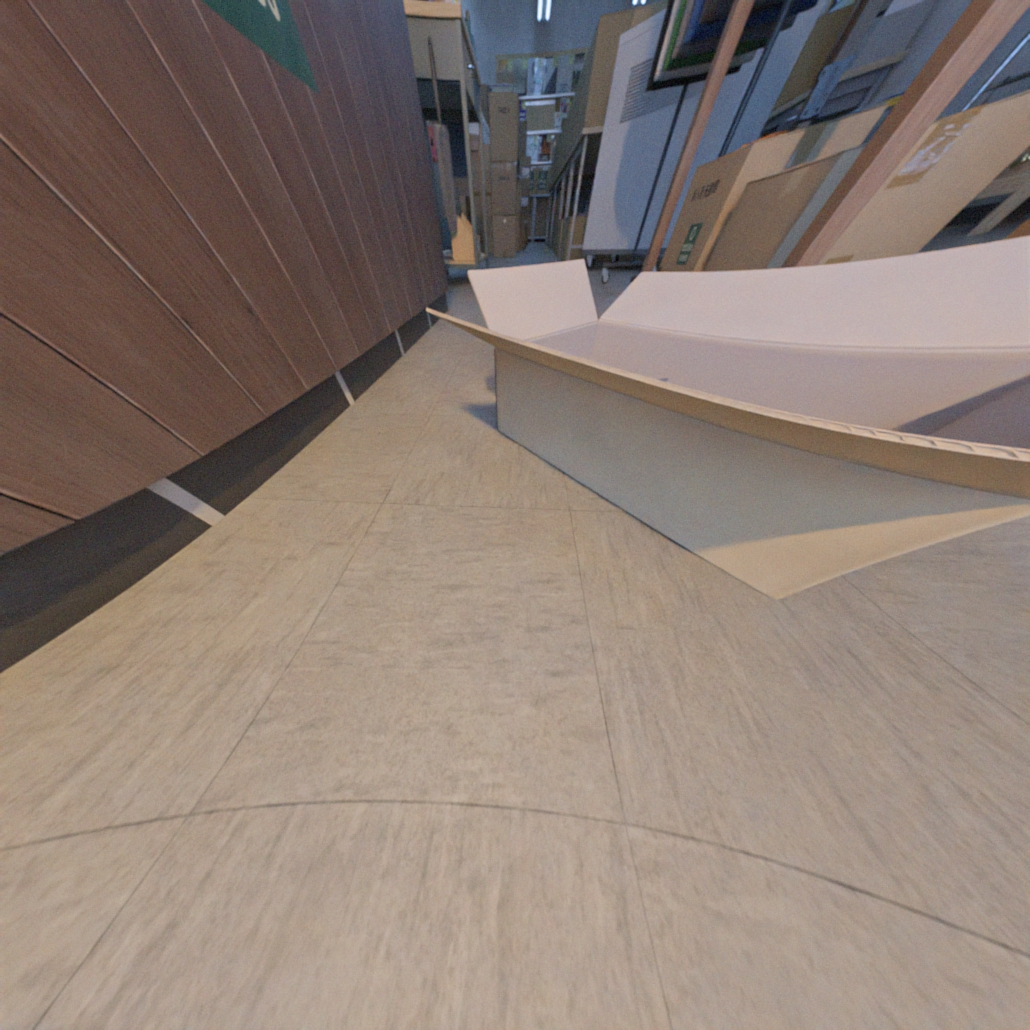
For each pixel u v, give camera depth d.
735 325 0.426
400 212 0.843
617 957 0.159
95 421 0.272
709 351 0.444
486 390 0.691
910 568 0.320
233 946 0.166
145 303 0.304
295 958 0.162
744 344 0.413
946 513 0.190
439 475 0.441
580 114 2.796
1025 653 0.268
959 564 0.325
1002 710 0.240
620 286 1.927
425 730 0.213
